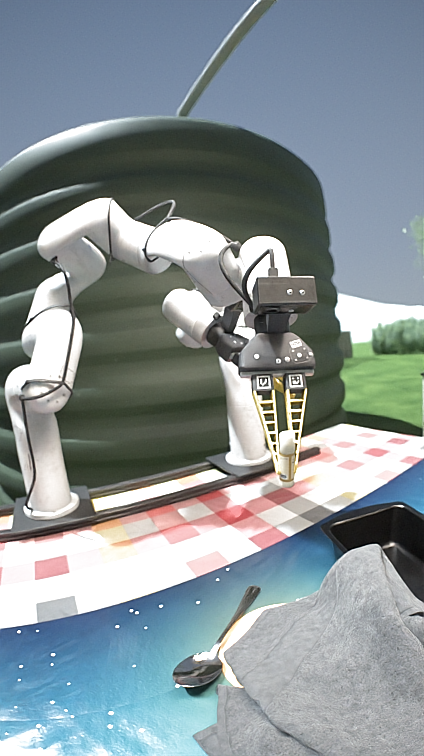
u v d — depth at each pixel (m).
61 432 1.588
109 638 0.311
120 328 1.510
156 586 0.419
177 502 0.703
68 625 0.327
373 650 0.207
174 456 1.567
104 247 0.600
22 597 0.371
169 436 1.554
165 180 1.490
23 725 0.151
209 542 0.533
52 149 1.454
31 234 1.549
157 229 0.492
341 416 2.428
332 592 0.317
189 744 0.165
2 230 1.580
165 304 0.678
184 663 0.266
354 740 0.119
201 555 0.495
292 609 0.328
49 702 0.196
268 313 0.379
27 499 0.570
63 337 0.570
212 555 0.492
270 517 0.599
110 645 0.299
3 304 1.605
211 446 1.601
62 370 0.566
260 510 0.632
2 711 0.160
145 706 0.212
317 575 0.407
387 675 0.179
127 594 0.400
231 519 0.608
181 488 0.779
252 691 0.204
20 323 1.601
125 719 0.192
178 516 0.637
